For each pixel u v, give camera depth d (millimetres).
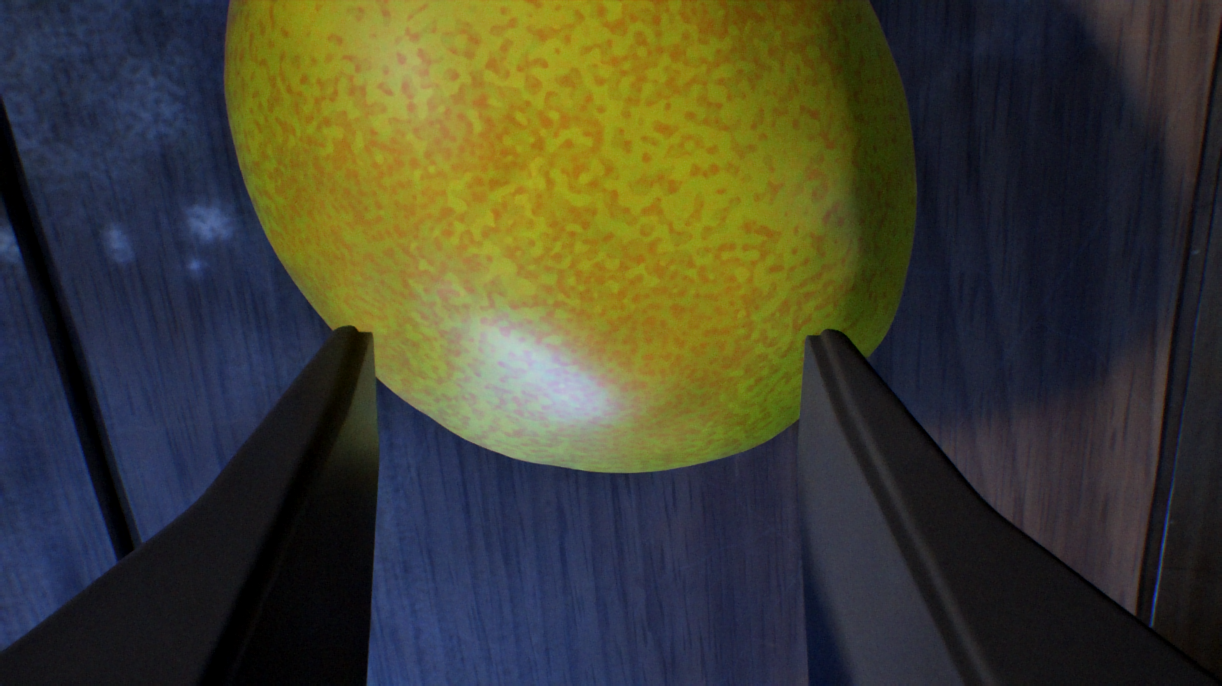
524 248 165
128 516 266
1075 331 267
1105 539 293
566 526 276
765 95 168
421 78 161
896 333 263
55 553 267
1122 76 242
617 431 184
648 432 184
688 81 163
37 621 274
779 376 184
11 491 259
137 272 240
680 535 280
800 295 177
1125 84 243
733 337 176
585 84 160
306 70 166
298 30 166
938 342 265
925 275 257
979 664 82
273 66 170
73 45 221
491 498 271
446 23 160
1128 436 280
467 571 279
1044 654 83
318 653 101
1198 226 1215
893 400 110
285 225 178
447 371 181
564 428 184
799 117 171
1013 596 88
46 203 233
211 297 244
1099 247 258
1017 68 239
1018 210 253
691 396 179
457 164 162
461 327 173
